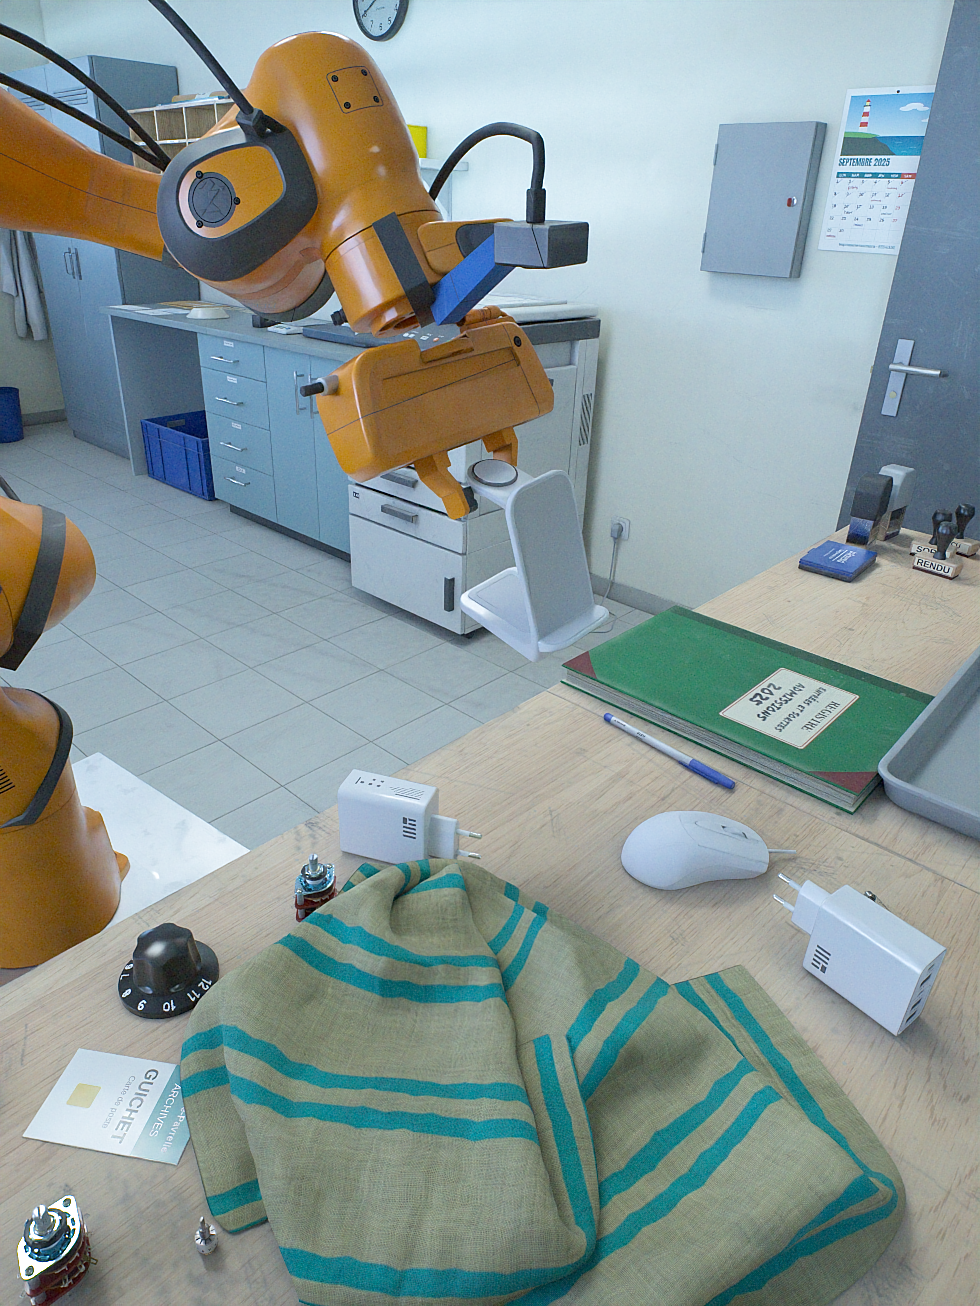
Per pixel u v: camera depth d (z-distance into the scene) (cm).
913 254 211.8
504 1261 36.6
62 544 70.2
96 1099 45.3
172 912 57.8
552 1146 42.3
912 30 212.0
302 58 52.5
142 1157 42.6
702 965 55.3
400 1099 43.3
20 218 61.5
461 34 302.4
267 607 320.6
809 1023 51.5
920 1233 40.6
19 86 60.7
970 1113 46.4
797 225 239.7
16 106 58.5
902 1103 46.9
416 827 60.2
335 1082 44.7
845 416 254.5
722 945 56.9
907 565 122.9
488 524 282.6
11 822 70.9
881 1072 48.6
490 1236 37.1
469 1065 45.3
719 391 279.6
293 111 53.1
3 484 78.0
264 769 228.6
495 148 308.3
